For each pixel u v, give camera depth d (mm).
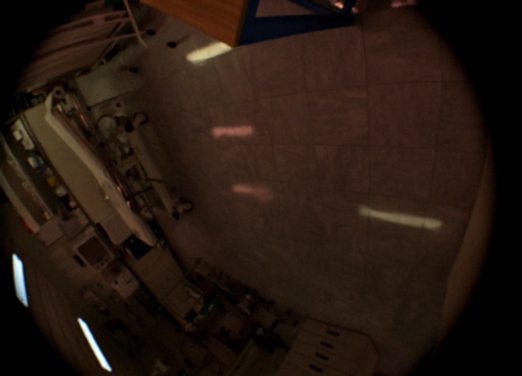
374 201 1253
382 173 1134
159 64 1715
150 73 1851
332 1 834
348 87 1005
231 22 358
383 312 1738
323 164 1331
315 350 2231
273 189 1730
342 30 880
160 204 2913
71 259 3729
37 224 2995
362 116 1040
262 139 1513
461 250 904
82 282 3908
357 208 1354
